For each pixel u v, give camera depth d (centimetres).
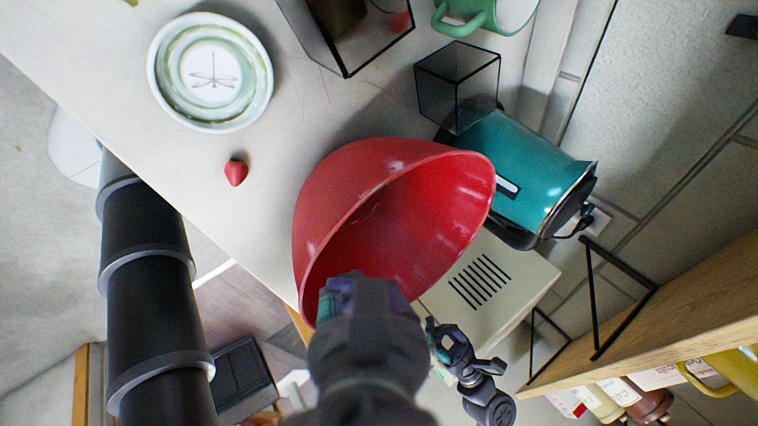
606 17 36.2
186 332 34.5
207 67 22.4
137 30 19.1
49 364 126.3
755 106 28.9
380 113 37.2
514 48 44.4
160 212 47.7
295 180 36.0
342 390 7.2
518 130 41.3
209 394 32.2
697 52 30.6
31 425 111.7
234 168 28.1
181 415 27.6
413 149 26.2
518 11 29.4
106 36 18.4
